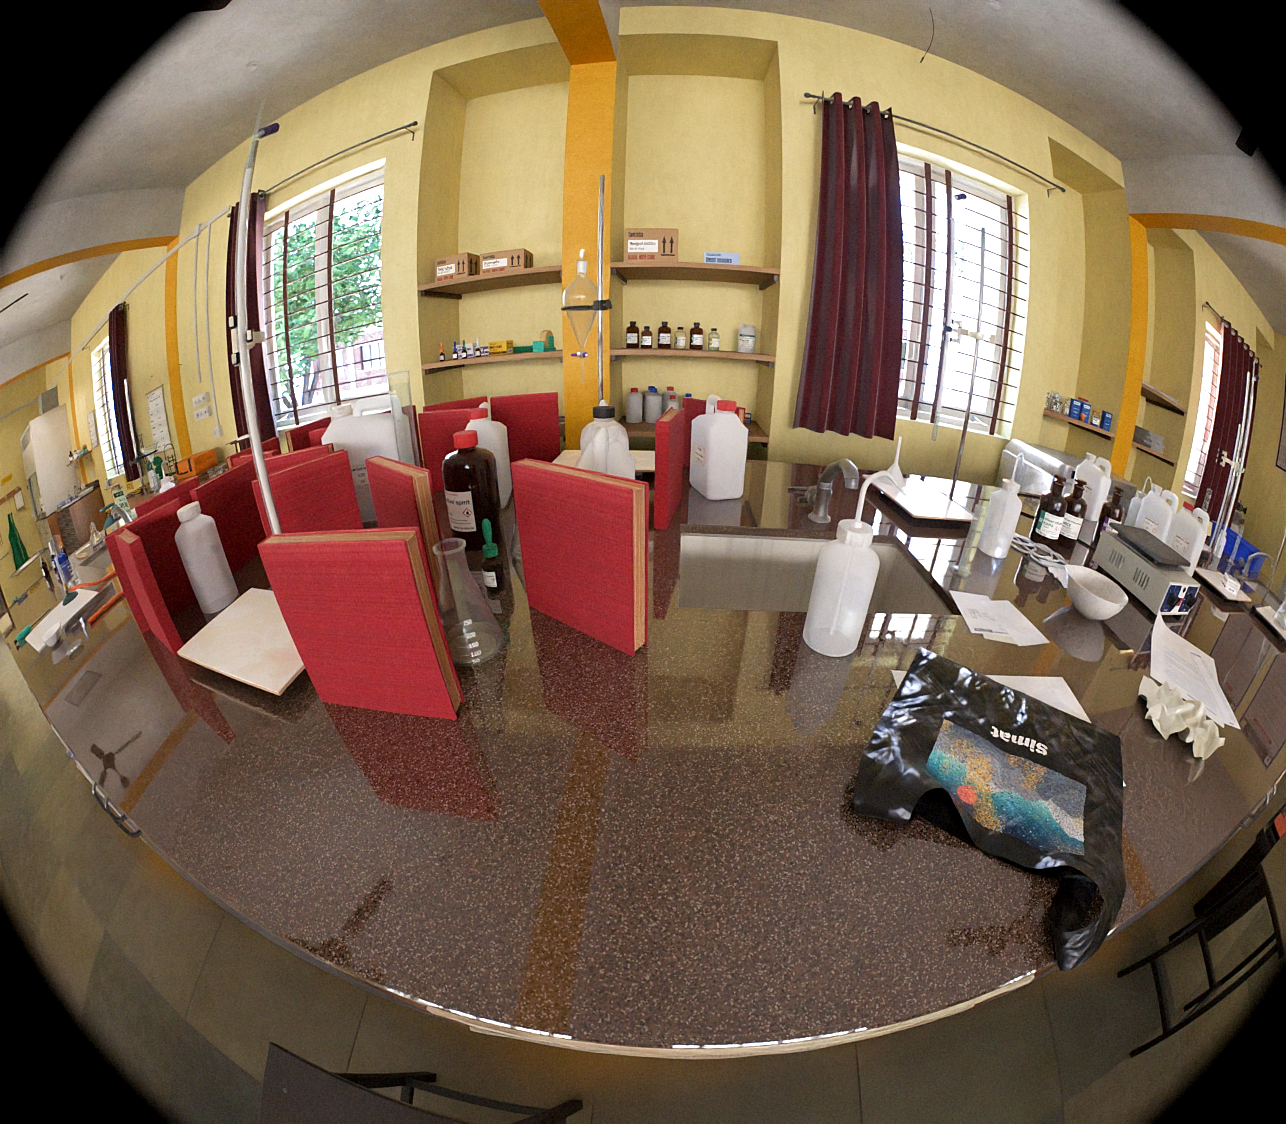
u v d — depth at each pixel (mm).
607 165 1700
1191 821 218
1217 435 1736
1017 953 199
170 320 1846
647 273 2220
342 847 291
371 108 1338
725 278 2299
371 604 373
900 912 262
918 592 800
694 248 2353
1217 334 1378
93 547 865
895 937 244
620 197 2057
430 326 2263
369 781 359
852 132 1425
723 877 308
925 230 1747
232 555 696
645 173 2103
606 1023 202
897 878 290
